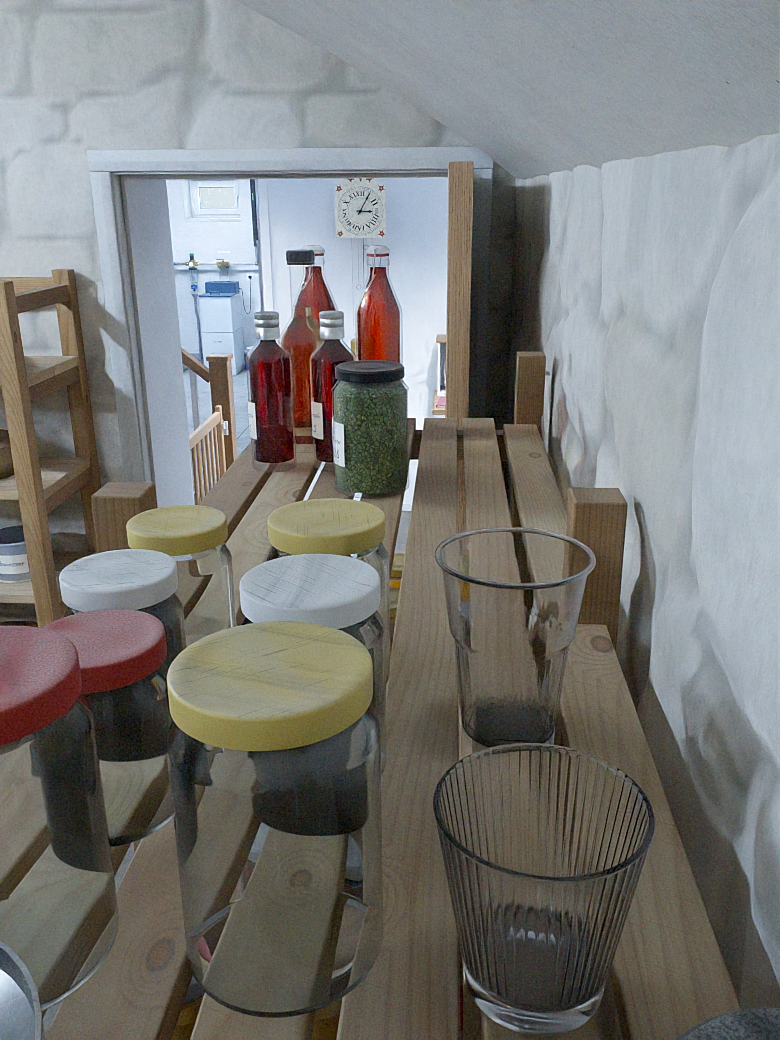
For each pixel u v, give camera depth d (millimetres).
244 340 10350
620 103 613
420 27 982
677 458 621
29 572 2439
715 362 519
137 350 2537
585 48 551
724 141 526
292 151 2289
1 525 2704
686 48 433
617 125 690
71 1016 385
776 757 429
